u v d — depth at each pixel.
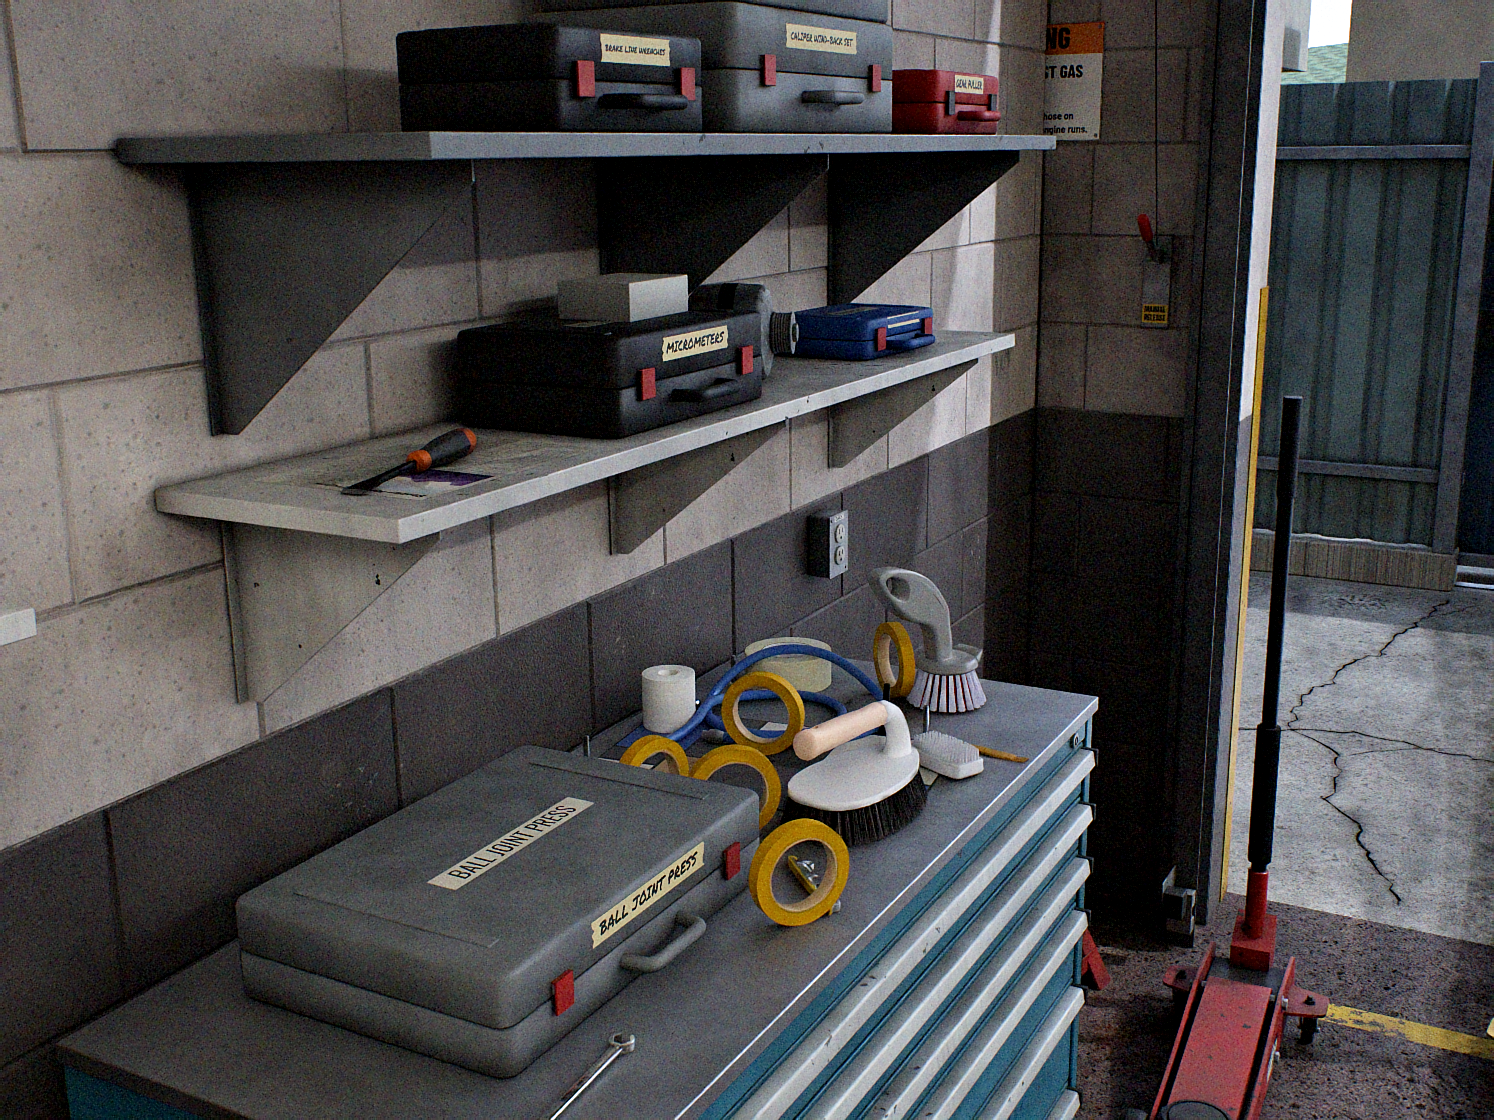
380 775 1.834
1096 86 3.493
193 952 1.611
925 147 2.107
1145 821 3.834
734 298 2.096
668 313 1.932
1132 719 3.790
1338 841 4.262
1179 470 3.600
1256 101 3.338
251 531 1.576
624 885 1.499
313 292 1.466
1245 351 3.485
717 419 1.849
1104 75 3.482
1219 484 3.433
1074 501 3.737
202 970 1.555
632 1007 1.477
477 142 1.305
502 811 1.671
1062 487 3.743
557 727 2.139
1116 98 3.481
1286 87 6.554
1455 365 6.400
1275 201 6.663
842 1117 1.586
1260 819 3.295
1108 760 3.843
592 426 1.729
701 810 1.667
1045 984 2.169
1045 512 3.778
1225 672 3.681
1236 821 4.397
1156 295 3.530
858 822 1.823
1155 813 3.816
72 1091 1.440
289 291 1.480
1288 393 6.801
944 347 2.491
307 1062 1.394
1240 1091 2.958
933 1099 1.876
